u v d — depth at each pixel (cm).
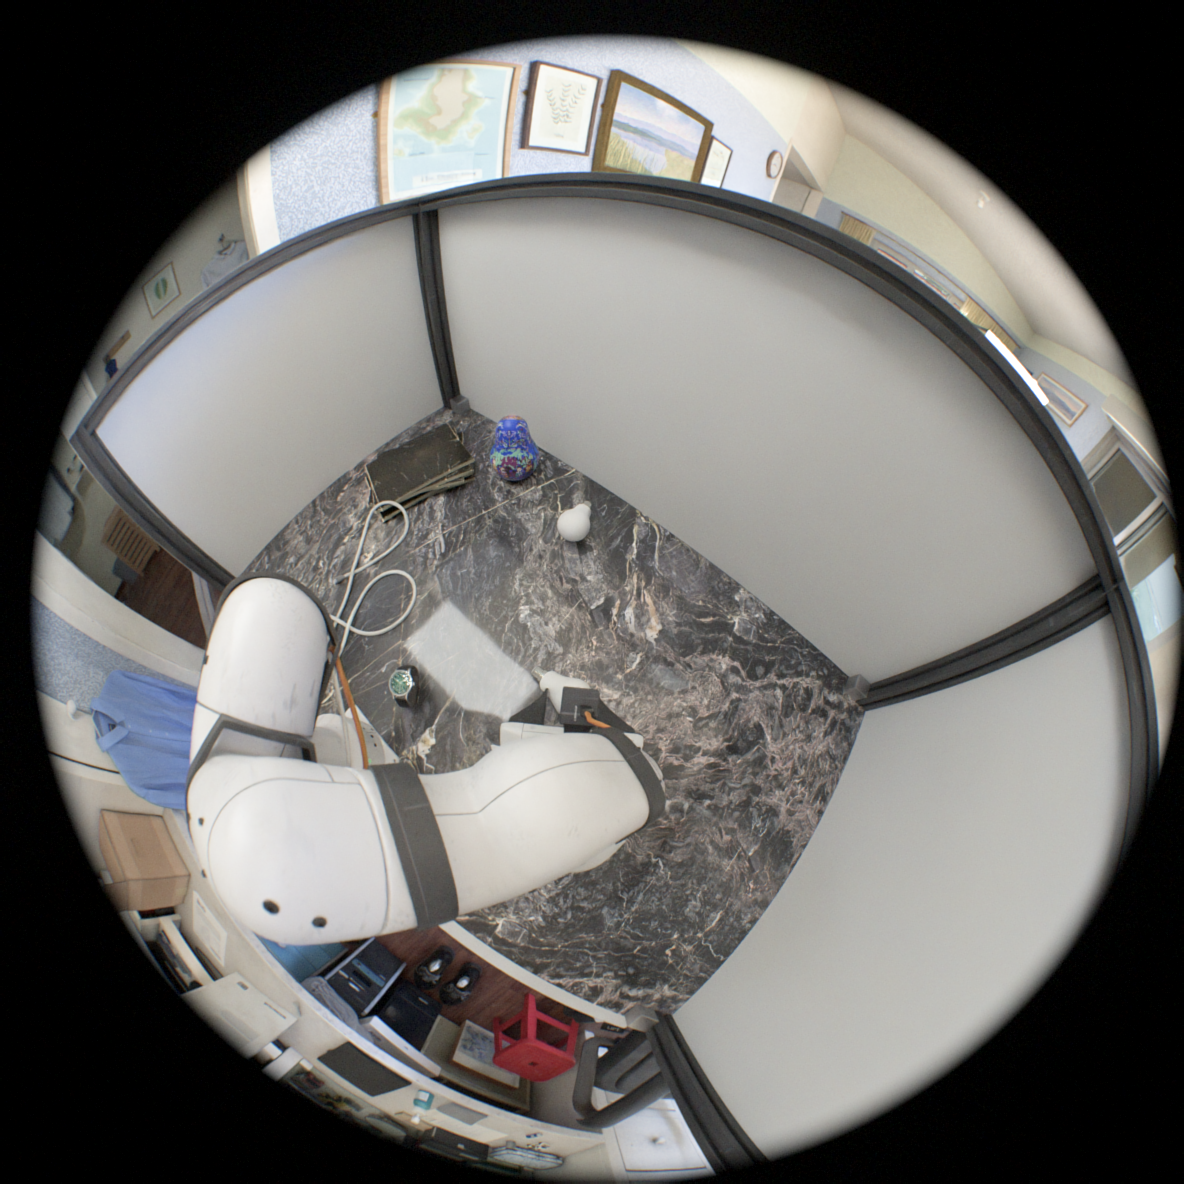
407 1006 47.5
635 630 57.3
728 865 42.8
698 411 42.6
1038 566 18.3
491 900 12.0
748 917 38.7
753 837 45.0
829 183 108.3
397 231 28.4
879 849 30.3
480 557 59.0
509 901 37.1
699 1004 28.4
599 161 46.6
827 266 17.2
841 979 17.1
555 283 36.5
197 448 25.6
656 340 37.2
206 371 18.6
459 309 49.7
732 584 63.7
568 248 30.2
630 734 36.7
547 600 57.4
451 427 72.7
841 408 29.0
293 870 5.1
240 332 20.0
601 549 62.9
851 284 17.2
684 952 35.6
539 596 57.5
